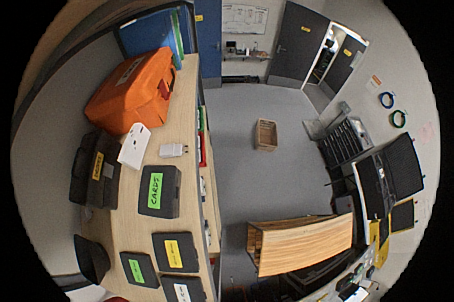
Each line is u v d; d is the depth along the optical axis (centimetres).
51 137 12.6
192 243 21.1
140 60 30.9
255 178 171.9
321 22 104.3
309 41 151.9
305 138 204.9
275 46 199.3
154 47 38.0
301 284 61.2
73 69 16.5
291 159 185.6
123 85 23.6
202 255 21.4
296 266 59.1
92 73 28.3
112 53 37.5
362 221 86.1
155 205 22.0
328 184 155.2
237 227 141.7
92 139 20.8
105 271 12.0
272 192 162.7
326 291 32.7
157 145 33.5
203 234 24.8
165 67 33.4
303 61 198.9
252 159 184.9
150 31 30.5
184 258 19.3
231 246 129.7
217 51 179.2
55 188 12.5
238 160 183.8
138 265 16.6
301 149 194.2
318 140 204.2
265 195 160.9
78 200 13.6
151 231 23.0
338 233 67.0
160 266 17.5
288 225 93.6
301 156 188.2
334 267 59.1
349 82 125.6
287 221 128.1
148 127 34.6
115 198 24.2
